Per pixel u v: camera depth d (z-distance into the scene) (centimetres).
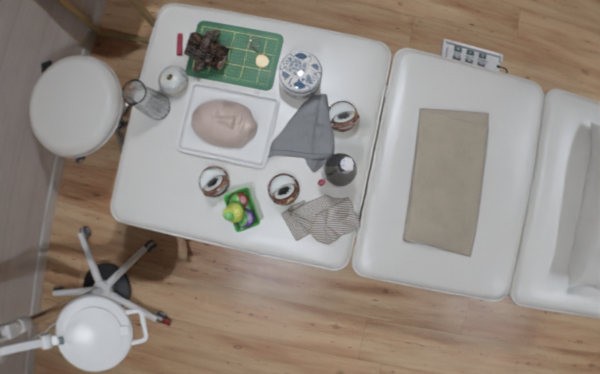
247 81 133.0
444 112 131.3
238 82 133.0
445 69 133.5
